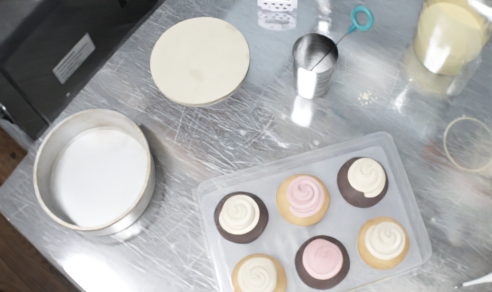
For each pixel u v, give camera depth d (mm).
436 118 712
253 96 732
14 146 1699
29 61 741
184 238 664
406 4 782
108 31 877
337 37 762
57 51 788
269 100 729
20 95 767
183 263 652
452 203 667
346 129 710
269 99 729
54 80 824
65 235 668
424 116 713
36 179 643
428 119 712
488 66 740
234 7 787
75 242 665
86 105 736
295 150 701
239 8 786
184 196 684
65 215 677
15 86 750
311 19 775
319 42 688
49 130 724
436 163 688
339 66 745
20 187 694
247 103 728
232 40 758
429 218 662
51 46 767
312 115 719
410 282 633
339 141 704
